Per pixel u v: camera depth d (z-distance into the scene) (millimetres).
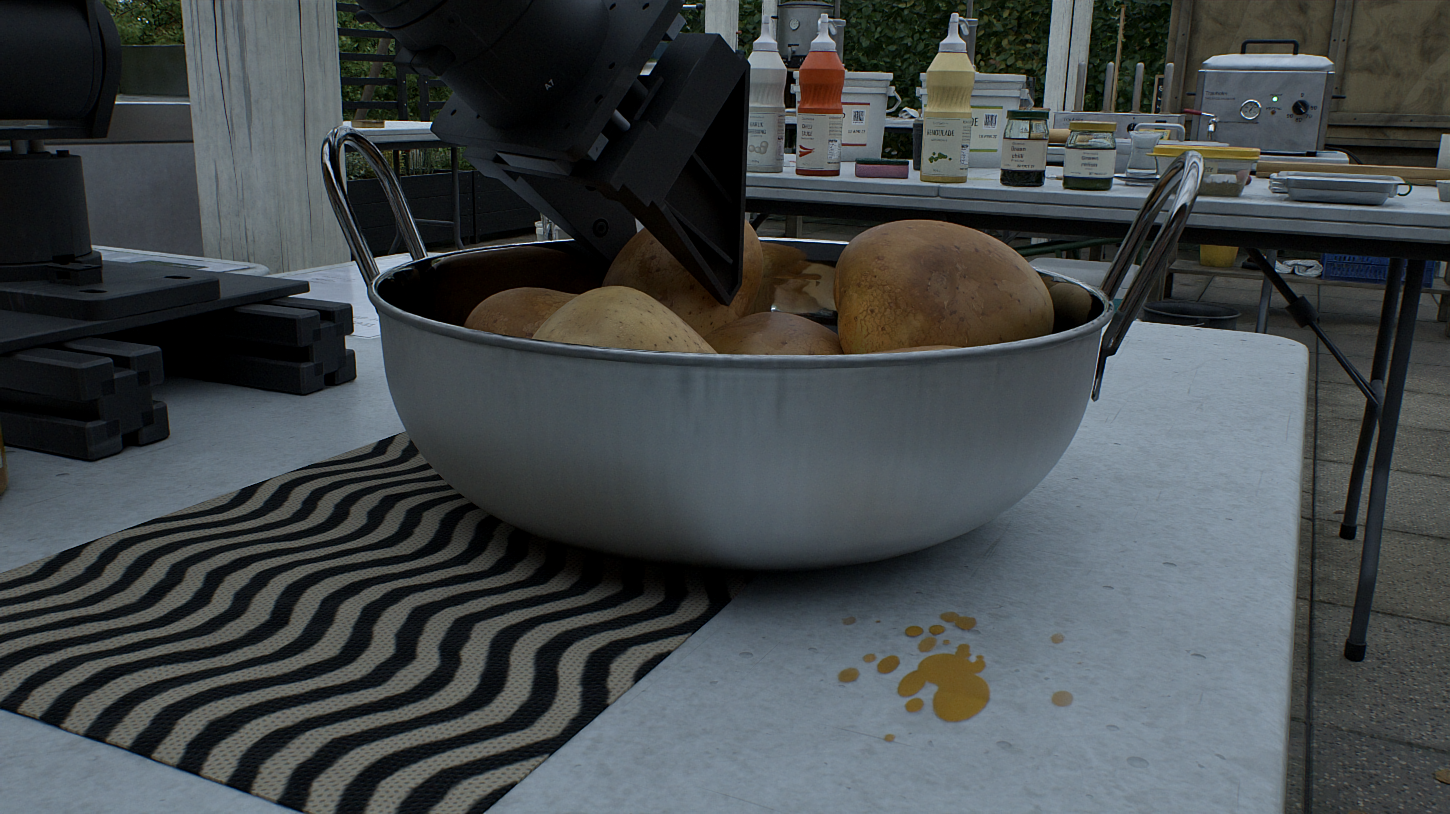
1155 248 379
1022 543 410
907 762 274
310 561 377
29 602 344
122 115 1911
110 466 469
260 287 608
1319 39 4668
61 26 533
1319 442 3216
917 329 417
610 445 321
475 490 362
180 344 612
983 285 425
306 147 1061
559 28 409
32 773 262
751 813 253
